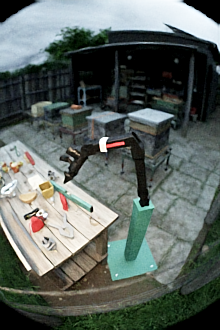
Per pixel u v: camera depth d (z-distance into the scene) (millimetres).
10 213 871
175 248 1448
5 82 4144
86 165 2807
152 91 5833
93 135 2807
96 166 2784
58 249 706
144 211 931
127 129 4272
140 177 834
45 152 3199
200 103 5186
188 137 3982
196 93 5117
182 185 2342
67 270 1052
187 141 3754
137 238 1107
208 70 4608
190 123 5093
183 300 865
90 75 6607
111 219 893
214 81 6244
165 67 5465
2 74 4634
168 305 878
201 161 2950
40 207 946
